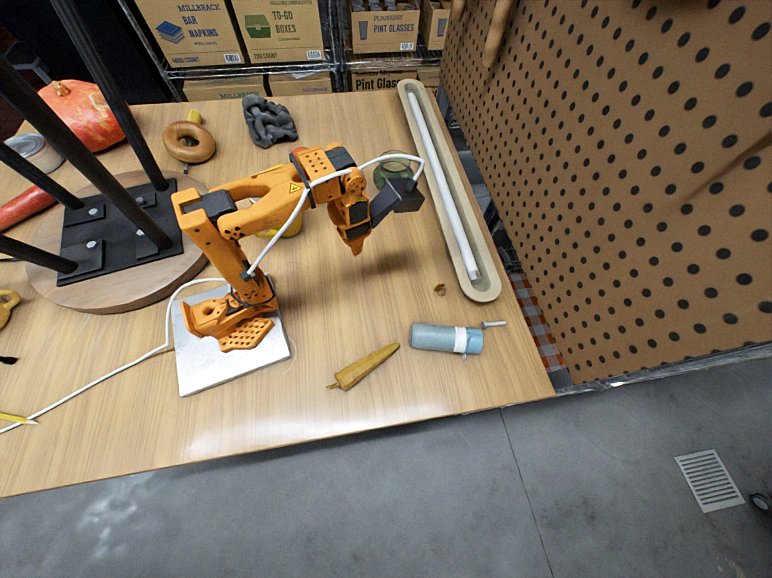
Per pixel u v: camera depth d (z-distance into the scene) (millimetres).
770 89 206
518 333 507
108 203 551
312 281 539
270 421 431
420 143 678
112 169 647
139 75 2007
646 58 282
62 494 1105
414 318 513
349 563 1045
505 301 534
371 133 734
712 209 247
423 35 1620
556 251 439
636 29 287
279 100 782
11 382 442
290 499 1123
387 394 454
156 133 706
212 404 438
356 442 1219
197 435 419
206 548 1049
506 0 429
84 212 532
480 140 620
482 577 1040
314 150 307
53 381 445
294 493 1132
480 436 1245
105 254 500
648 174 294
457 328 466
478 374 473
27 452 403
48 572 1006
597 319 381
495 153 569
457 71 684
